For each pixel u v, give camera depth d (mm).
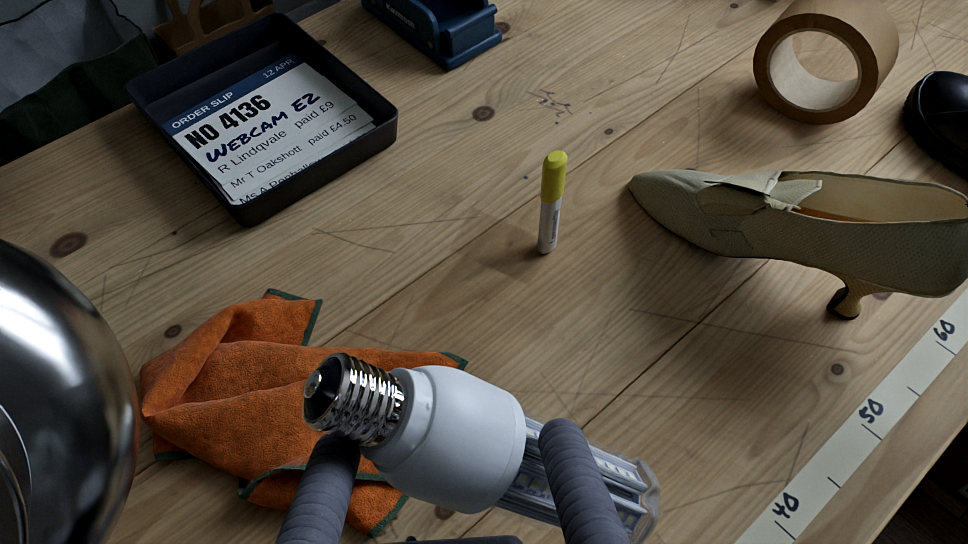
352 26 740
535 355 517
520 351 519
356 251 572
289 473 444
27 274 105
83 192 610
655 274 558
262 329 509
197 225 588
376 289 551
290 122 645
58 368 101
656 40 724
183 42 1650
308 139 635
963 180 613
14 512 73
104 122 659
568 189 609
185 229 586
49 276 110
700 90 681
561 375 508
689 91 680
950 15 746
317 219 591
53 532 101
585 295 547
